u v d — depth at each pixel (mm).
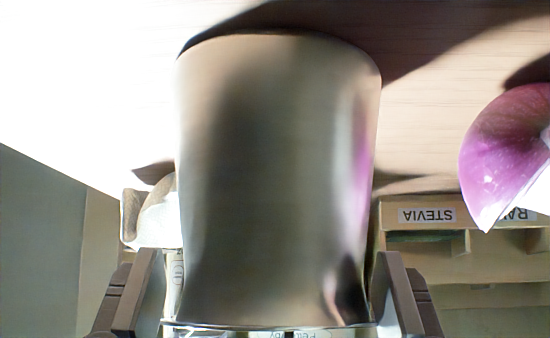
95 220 595
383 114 229
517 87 182
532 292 490
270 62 149
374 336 534
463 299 495
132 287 137
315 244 145
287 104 147
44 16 145
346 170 153
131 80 194
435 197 405
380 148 282
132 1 140
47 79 190
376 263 158
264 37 150
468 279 435
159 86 200
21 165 2120
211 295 145
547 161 158
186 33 159
